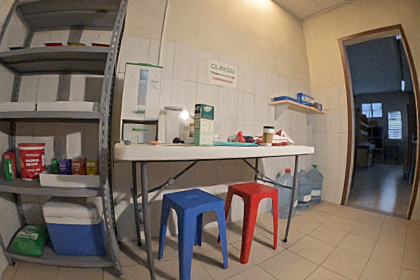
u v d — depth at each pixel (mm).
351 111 1605
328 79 1869
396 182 2058
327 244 973
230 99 1472
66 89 880
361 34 1296
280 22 1838
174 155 609
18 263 426
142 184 606
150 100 858
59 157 877
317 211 1607
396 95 4112
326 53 1836
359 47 2603
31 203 751
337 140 1799
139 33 1088
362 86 4792
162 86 1197
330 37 1727
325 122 1957
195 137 731
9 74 568
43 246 613
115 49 702
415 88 801
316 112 1873
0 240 364
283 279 725
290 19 1961
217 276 807
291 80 1898
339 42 1613
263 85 1660
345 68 1611
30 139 764
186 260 723
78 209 698
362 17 1209
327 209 1615
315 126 2099
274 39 1761
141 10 1073
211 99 1386
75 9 671
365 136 4237
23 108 526
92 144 988
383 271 458
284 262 880
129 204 1109
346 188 1633
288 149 908
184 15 1242
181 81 1262
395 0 659
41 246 573
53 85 830
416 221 700
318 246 978
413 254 391
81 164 759
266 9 1717
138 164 1139
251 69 1582
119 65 1044
